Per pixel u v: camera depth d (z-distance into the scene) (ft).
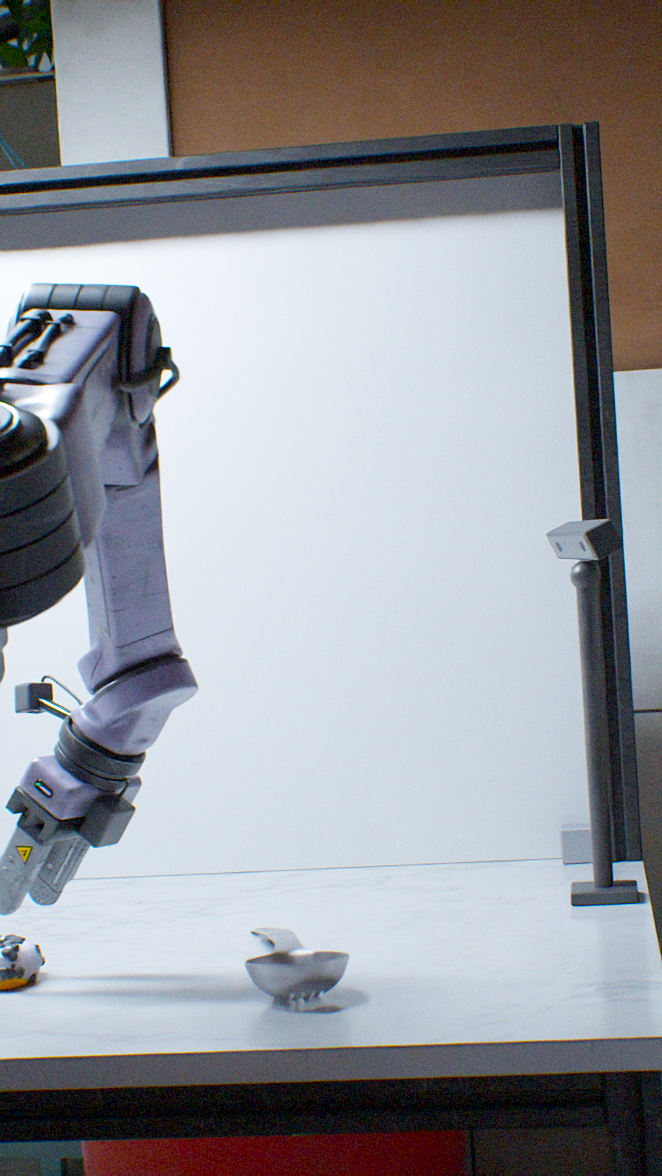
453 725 6.991
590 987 5.008
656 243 8.933
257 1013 4.950
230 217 7.023
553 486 6.929
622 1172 4.544
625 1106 4.540
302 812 7.057
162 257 7.053
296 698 7.047
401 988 5.126
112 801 5.284
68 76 9.223
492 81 9.014
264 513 7.041
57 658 7.136
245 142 9.182
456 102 9.040
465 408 6.954
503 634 6.963
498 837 6.985
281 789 7.062
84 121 9.219
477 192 6.928
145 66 9.170
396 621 7.002
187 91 9.213
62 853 5.464
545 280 6.912
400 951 5.580
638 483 8.945
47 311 4.196
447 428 6.963
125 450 4.545
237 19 9.169
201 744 7.089
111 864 7.136
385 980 5.229
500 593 6.960
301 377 7.013
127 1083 4.628
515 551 6.950
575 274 6.770
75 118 9.224
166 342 7.061
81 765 5.226
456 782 6.995
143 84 9.174
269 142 9.166
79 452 3.614
